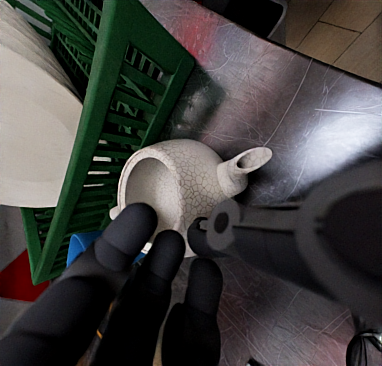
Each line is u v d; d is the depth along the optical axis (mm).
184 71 202
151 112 216
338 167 128
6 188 310
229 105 179
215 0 702
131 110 269
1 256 427
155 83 193
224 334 193
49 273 345
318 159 134
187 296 61
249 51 165
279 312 156
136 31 150
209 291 60
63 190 226
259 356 170
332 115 129
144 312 52
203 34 197
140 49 160
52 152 289
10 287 400
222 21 182
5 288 396
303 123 139
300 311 147
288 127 146
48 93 233
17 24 284
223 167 135
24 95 237
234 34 174
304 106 139
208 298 59
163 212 226
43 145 279
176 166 124
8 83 226
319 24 829
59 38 447
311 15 847
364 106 120
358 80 122
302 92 140
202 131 202
